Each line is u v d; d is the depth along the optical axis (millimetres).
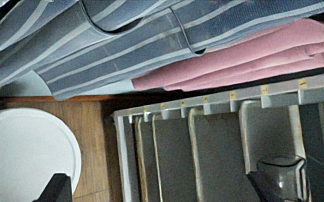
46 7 206
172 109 1004
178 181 1128
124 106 1361
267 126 913
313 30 383
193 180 1182
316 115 1319
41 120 645
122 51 386
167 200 1080
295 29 396
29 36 323
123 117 1185
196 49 322
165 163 1095
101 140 1262
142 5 222
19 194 598
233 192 1052
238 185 1077
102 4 237
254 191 136
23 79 707
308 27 385
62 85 521
